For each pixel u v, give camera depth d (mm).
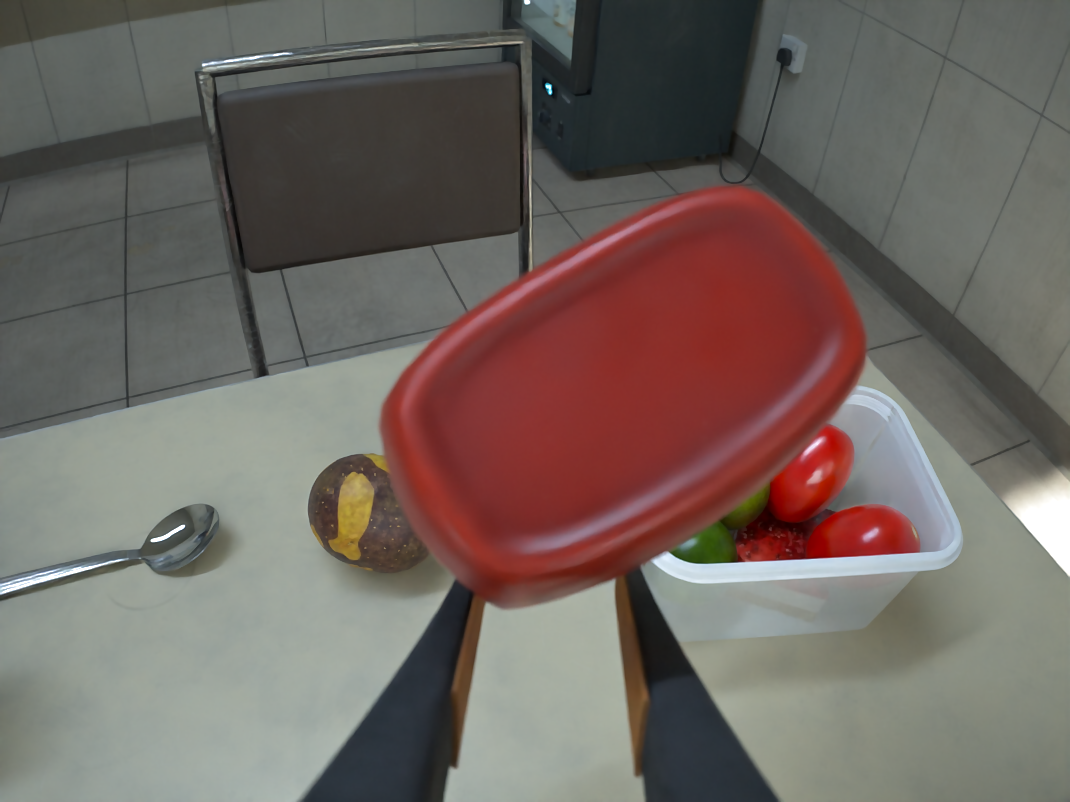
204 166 2367
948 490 571
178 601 468
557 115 2306
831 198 2170
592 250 123
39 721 401
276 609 470
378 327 1839
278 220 890
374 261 2030
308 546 505
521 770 410
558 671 454
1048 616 491
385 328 1838
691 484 115
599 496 116
